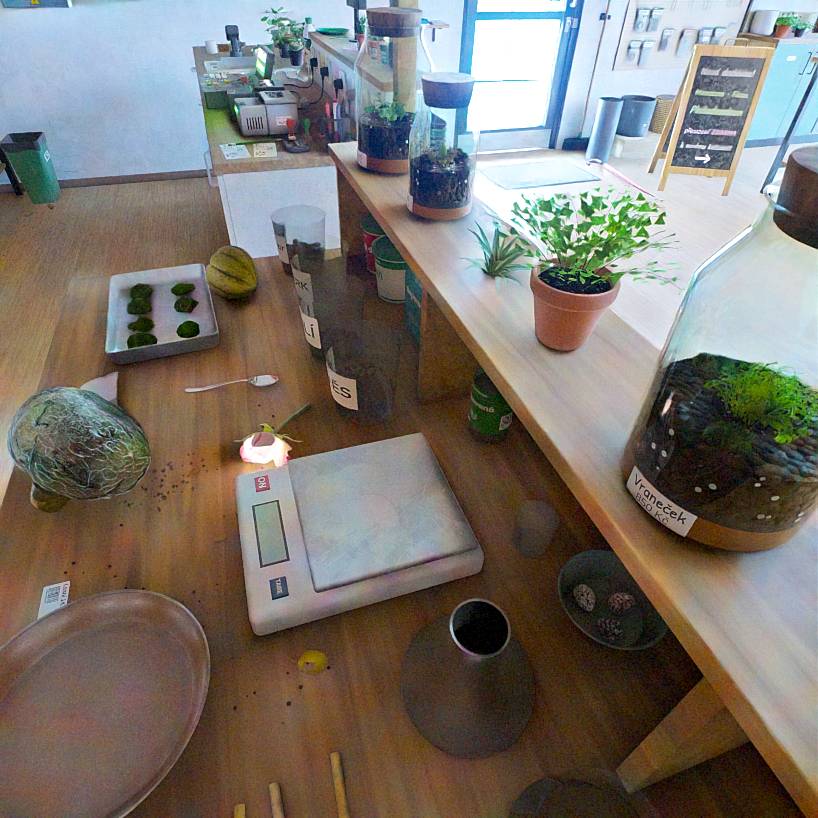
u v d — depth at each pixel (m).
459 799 0.419
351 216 1.092
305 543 0.535
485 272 0.617
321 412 0.762
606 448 0.408
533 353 0.502
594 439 0.415
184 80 3.744
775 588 0.320
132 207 3.679
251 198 1.626
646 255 3.261
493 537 0.606
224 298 0.999
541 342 0.514
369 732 0.453
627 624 0.528
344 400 0.711
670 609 0.316
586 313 0.465
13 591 0.544
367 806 0.414
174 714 0.452
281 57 2.985
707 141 3.939
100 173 3.943
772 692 0.275
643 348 0.512
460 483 0.666
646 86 4.833
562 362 0.492
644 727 0.461
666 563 0.332
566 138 4.883
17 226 3.400
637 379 0.474
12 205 3.663
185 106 3.843
